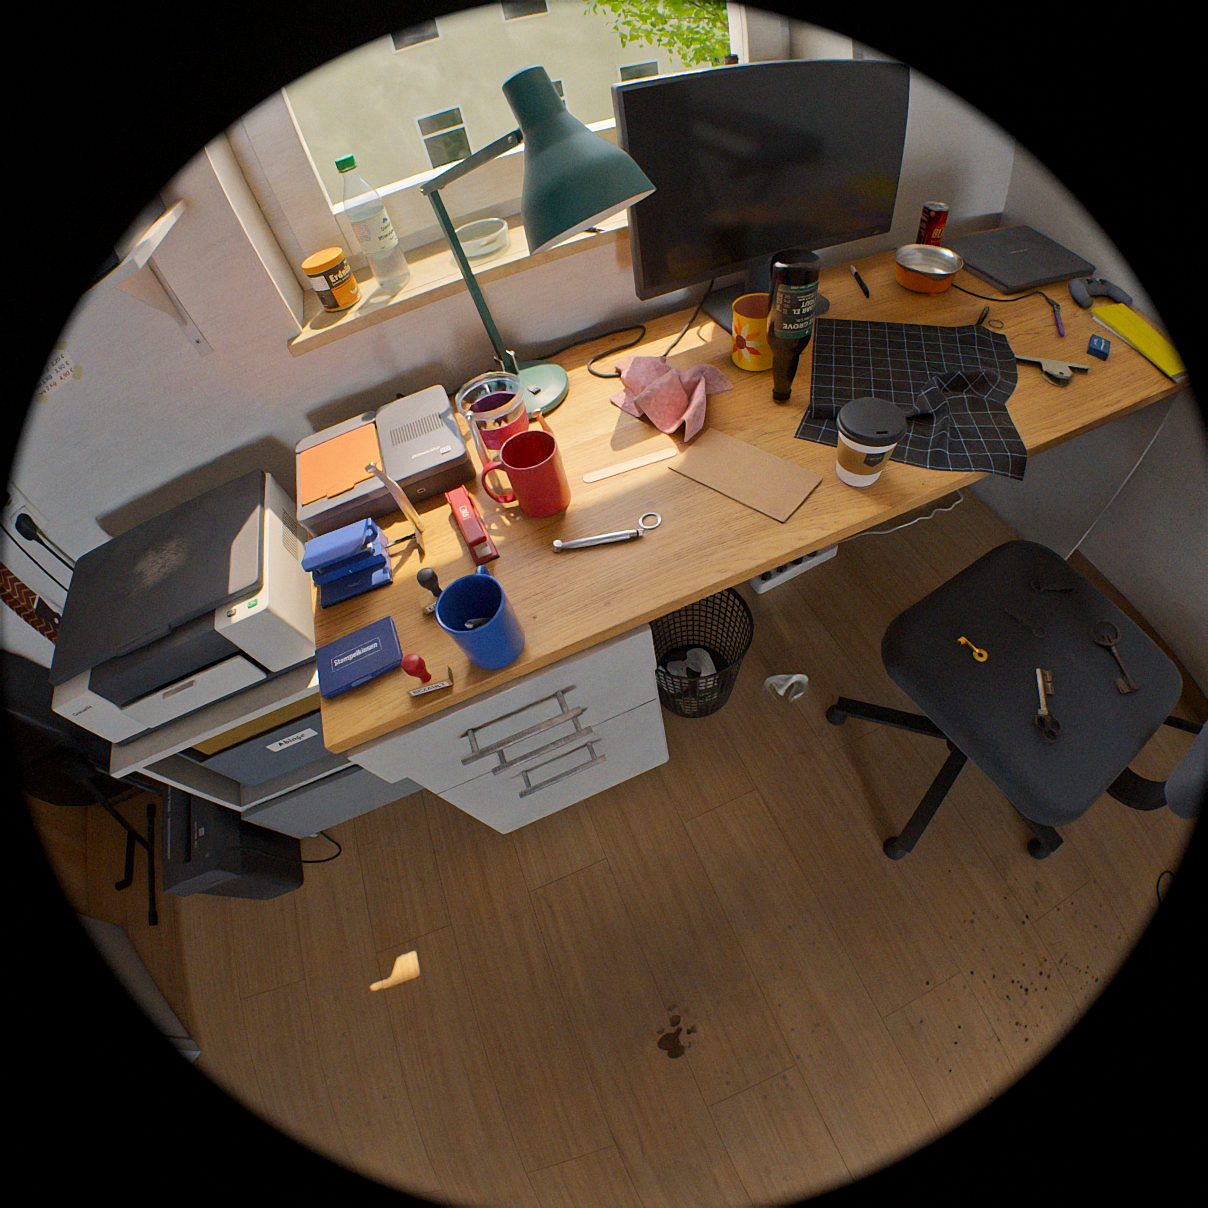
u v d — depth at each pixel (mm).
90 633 737
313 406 965
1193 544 1042
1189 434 951
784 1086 920
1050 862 1052
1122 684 783
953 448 754
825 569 1548
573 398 937
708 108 687
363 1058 1029
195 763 993
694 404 816
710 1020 1005
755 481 765
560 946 1119
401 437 854
